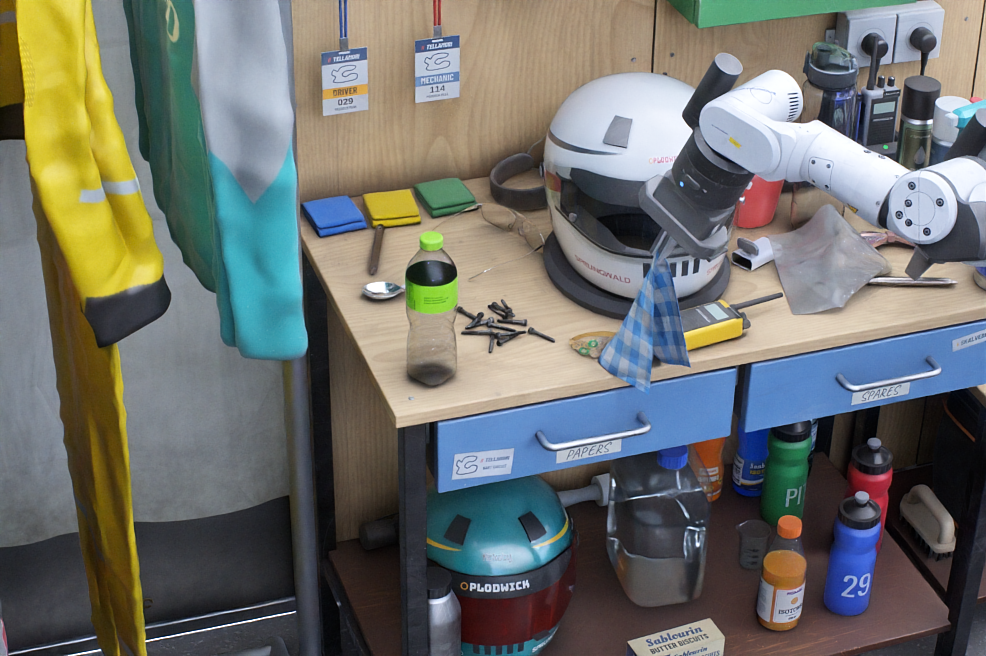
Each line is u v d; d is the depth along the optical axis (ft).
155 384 10.168
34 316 9.796
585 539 10.600
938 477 11.247
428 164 9.641
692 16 9.181
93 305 7.258
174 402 10.251
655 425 8.509
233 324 7.676
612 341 8.318
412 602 8.652
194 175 7.719
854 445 11.457
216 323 10.093
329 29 9.088
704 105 7.398
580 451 8.444
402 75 9.339
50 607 10.682
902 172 6.957
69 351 8.930
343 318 8.661
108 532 8.288
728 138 7.201
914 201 6.749
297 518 9.279
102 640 9.802
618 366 8.242
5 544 10.412
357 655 10.949
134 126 9.402
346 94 9.084
